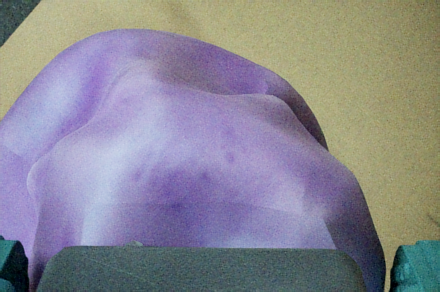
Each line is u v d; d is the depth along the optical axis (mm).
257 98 220
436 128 443
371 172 435
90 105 259
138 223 189
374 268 194
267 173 191
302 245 187
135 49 260
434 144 442
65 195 197
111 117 205
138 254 105
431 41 446
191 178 190
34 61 415
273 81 277
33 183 240
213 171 191
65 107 265
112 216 190
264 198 188
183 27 424
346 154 434
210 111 200
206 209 190
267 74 279
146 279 99
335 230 188
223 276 100
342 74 436
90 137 201
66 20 420
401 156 438
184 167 191
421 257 189
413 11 445
